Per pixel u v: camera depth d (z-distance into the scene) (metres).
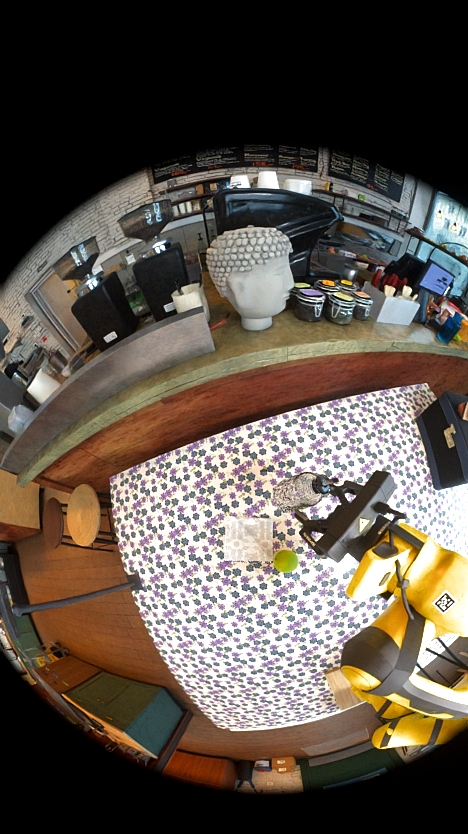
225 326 0.563
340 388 0.952
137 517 0.572
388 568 0.160
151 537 0.554
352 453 0.634
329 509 0.582
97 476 0.903
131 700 0.435
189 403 0.718
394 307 0.513
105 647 0.893
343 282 0.532
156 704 0.528
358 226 1.032
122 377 0.449
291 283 0.382
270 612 0.490
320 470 0.618
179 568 0.528
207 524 0.571
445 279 0.322
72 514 0.620
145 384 0.493
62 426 0.448
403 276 0.461
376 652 0.118
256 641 0.457
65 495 1.376
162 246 0.273
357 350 0.599
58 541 0.572
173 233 0.903
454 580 0.112
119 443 0.745
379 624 0.162
